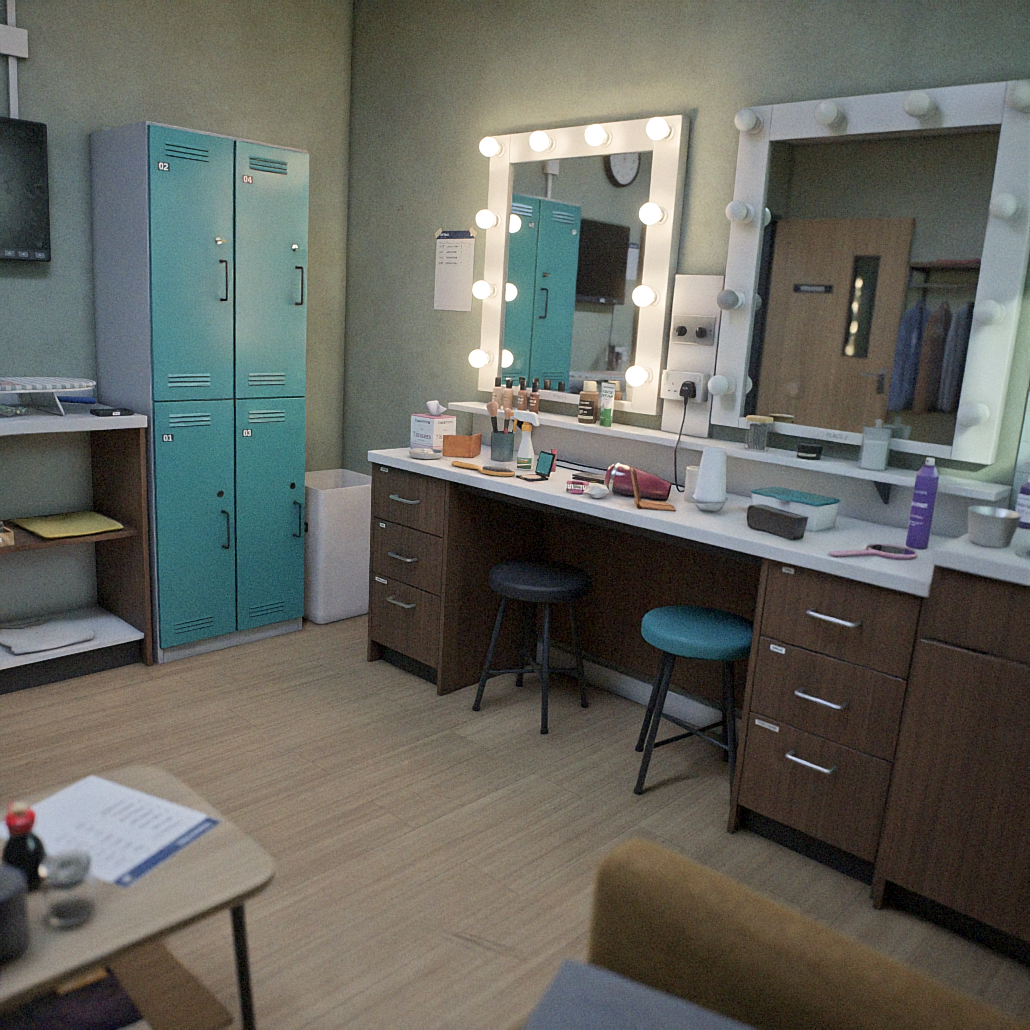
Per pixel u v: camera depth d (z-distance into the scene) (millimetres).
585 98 2953
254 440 3256
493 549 3110
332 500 3565
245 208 3051
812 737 2135
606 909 1206
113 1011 1408
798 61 2452
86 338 3187
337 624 3684
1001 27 2101
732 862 2200
